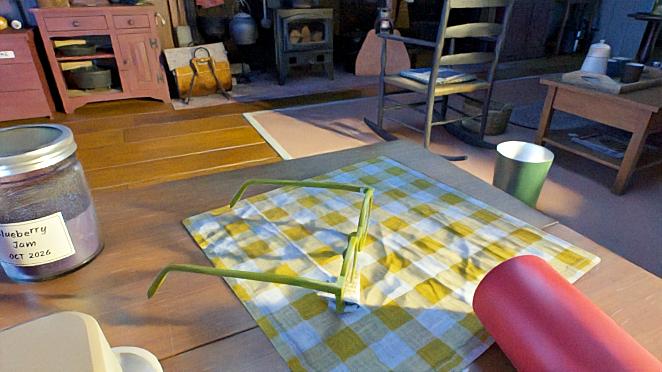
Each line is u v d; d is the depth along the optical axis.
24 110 2.851
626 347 0.183
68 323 0.181
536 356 0.200
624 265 0.324
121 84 3.413
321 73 4.416
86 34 2.920
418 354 0.245
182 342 0.253
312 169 0.479
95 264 0.320
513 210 0.398
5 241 0.279
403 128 2.825
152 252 0.334
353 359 0.241
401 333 0.259
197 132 2.741
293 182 0.363
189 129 2.791
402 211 0.393
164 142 2.572
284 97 3.538
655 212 1.840
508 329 0.218
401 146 0.545
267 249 0.337
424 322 0.268
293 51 3.816
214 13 4.114
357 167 0.482
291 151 2.442
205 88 3.368
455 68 4.705
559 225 0.375
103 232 0.359
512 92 3.726
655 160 2.015
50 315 0.185
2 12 2.952
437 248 0.340
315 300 0.285
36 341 0.172
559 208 1.865
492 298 0.233
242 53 4.407
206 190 0.430
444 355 0.244
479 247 0.341
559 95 2.156
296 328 0.262
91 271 0.312
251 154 2.411
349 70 4.424
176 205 0.402
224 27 3.640
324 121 2.947
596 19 5.637
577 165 2.292
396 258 0.328
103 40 3.286
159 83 3.271
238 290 0.293
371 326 0.264
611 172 2.214
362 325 0.265
